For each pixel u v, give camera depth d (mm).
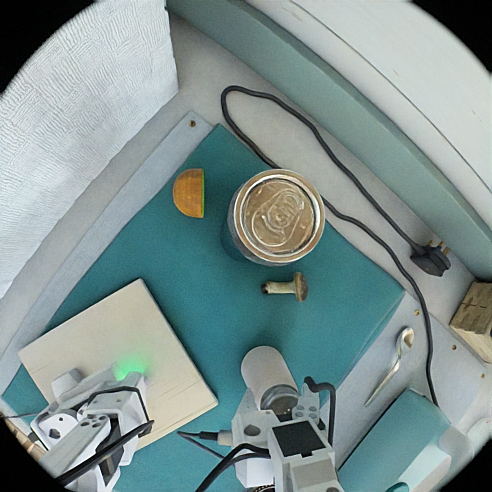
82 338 290
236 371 330
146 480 308
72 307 299
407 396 350
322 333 348
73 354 288
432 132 265
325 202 352
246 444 157
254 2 260
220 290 327
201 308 324
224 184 329
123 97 248
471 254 362
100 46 177
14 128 164
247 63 338
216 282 327
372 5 189
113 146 296
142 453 309
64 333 287
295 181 167
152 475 310
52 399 282
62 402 265
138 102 275
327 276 350
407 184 341
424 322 378
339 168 363
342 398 356
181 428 318
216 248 327
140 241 313
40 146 202
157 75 267
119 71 218
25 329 291
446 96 220
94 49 174
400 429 321
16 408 282
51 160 224
